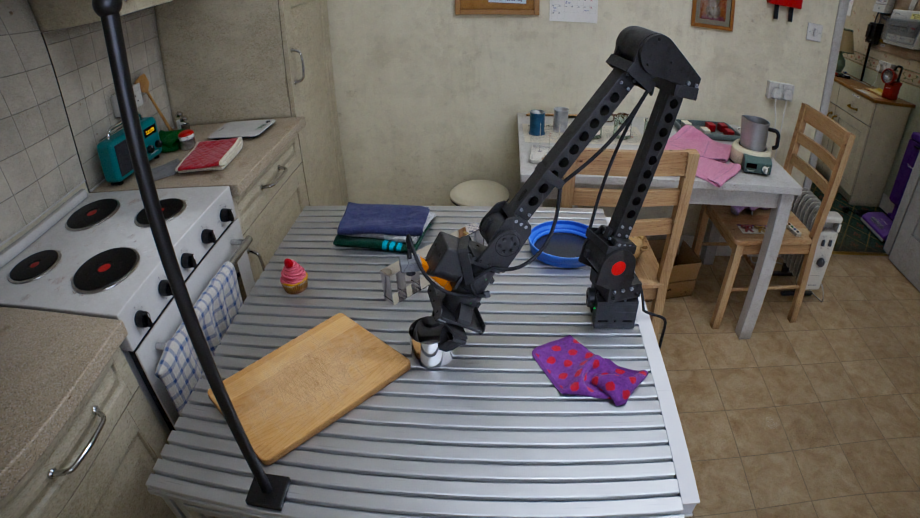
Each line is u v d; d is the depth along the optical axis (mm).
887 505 1379
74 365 798
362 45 2286
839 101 3287
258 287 1205
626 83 814
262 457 780
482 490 758
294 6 1813
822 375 1931
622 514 708
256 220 1651
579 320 1089
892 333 2103
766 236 1927
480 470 789
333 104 2381
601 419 867
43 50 1191
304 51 1967
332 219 1474
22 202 1168
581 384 906
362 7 2189
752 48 2134
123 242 1173
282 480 751
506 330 1070
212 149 1611
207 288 1224
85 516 783
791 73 2168
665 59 777
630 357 992
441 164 2586
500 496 748
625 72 803
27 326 887
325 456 809
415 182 2646
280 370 950
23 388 739
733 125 2318
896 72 2973
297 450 818
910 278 2441
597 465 787
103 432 869
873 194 3213
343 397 897
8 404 706
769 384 1926
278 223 1840
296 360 974
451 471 789
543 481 776
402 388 940
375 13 2203
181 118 1785
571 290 1177
